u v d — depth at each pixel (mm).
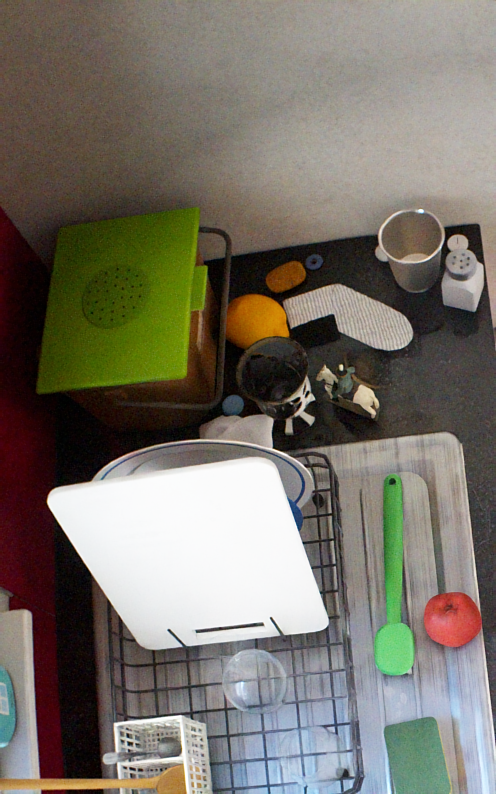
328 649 1308
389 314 1403
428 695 1322
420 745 1277
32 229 1256
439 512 1356
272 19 957
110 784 1145
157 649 1287
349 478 1371
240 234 1379
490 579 1343
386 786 1302
